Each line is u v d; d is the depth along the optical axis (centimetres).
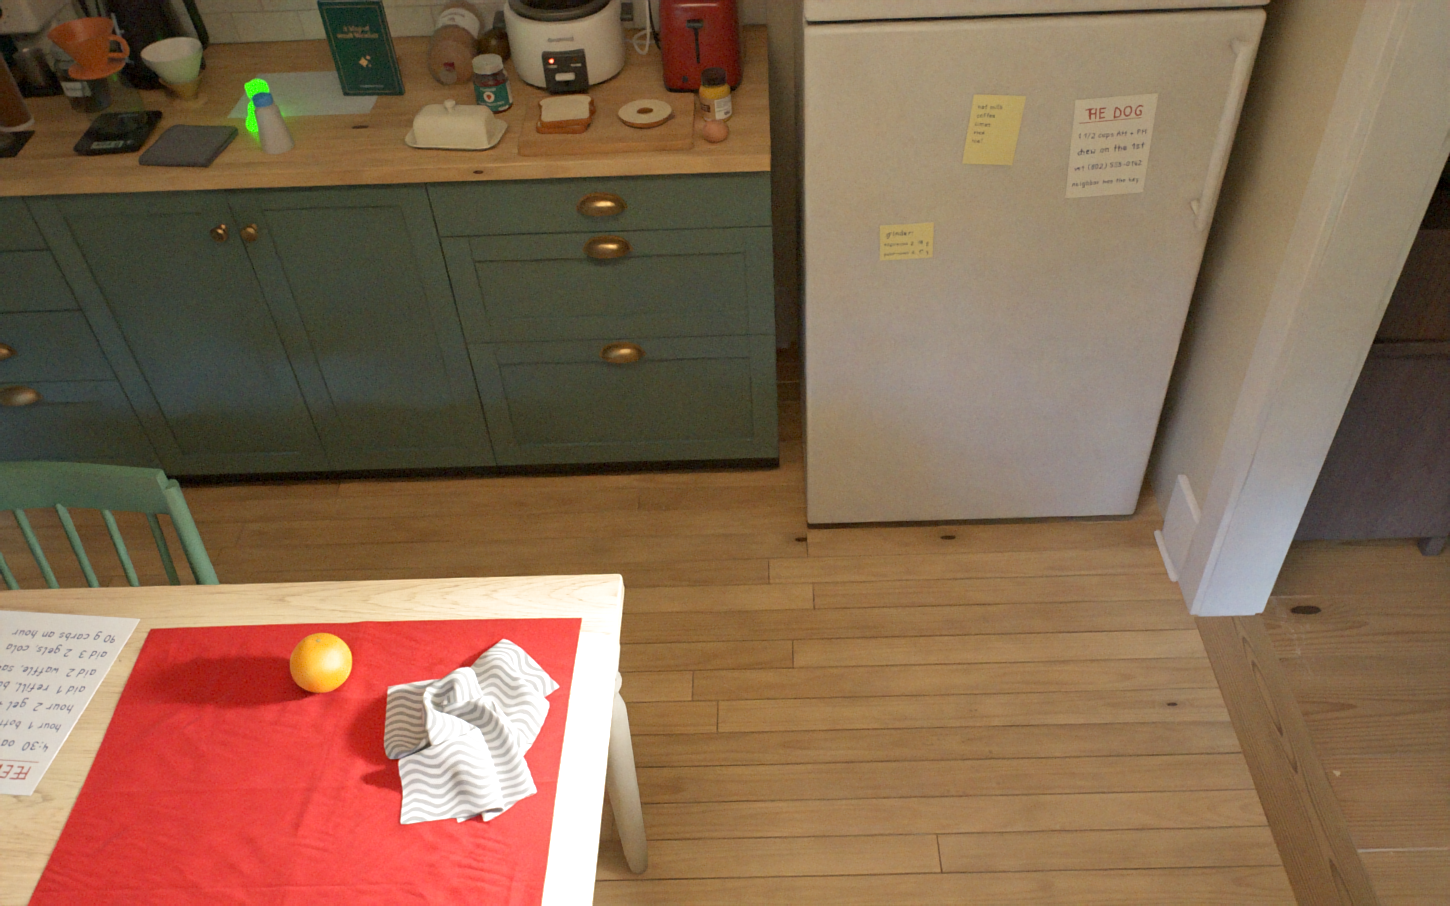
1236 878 208.1
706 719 236.9
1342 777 222.2
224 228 234.4
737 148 224.1
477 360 258.1
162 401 266.8
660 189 229.4
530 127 229.2
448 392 265.4
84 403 267.1
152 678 155.4
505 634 158.8
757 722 235.9
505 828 137.3
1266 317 208.4
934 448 254.1
